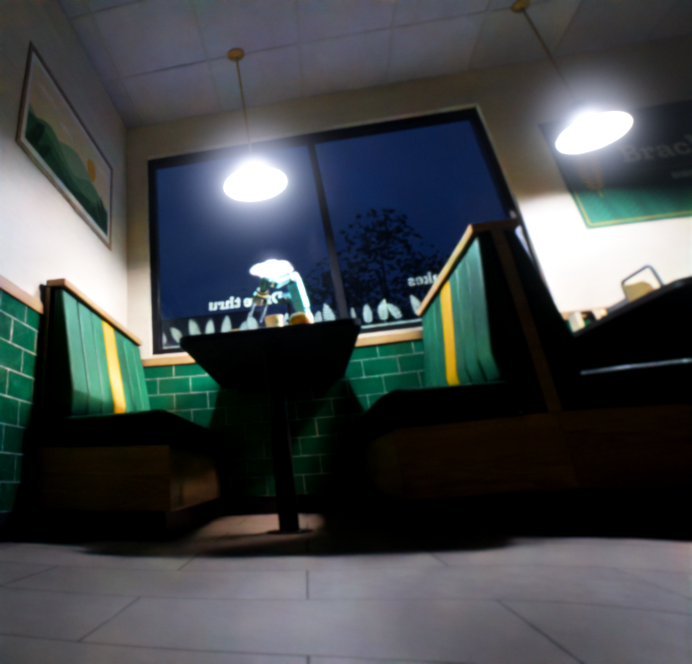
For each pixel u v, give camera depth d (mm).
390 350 2845
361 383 2810
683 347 2412
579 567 930
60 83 2874
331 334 1994
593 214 2834
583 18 3059
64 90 2919
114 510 1781
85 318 2437
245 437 2855
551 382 1567
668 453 1400
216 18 3148
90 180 3116
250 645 606
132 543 1645
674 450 1400
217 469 2734
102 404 2327
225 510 2698
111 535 1765
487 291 1769
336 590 866
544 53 3342
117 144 3814
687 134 2879
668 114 2965
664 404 1454
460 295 2071
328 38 3280
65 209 2686
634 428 1448
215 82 3662
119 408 2517
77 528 1806
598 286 2660
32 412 2002
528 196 3006
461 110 3458
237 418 2916
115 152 3732
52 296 2266
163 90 3737
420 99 3535
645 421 1448
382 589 849
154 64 3502
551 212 2920
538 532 1343
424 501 1546
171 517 1830
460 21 3118
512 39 3237
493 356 1671
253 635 644
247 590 909
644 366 1514
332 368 2636
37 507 1856
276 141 3768
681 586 816
